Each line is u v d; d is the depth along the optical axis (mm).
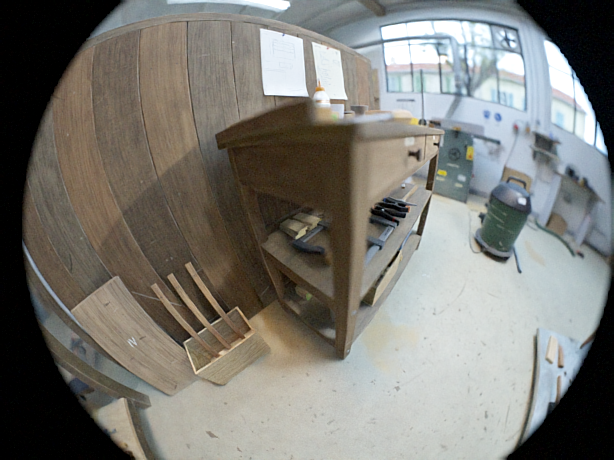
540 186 987
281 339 682
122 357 227
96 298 199
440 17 790
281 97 535
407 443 224
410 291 829
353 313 367
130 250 312
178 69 249
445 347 520
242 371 535
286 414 387
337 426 340
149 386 330
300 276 441
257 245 582
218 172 480
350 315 361
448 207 1572
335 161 196
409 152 328
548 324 285
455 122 1457
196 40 230
